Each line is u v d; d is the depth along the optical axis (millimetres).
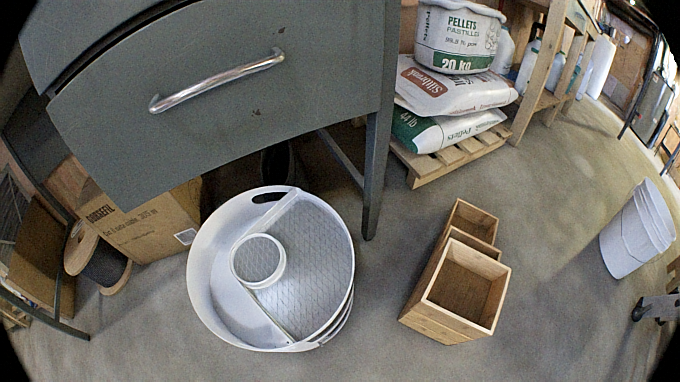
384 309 510
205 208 661
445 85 588
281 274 359
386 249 611
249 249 378
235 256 369
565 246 540
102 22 68
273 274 344
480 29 481
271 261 363
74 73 88
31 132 195
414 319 413
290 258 376
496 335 424
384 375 407
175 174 215
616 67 1616
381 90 269
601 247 488
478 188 725
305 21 168
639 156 908
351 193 736
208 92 176
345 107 265
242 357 435
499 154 836
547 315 417
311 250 385
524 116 742
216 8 123
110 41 92
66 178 444
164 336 441
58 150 326
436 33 505
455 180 752
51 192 397
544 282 483
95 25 64
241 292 402
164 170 203
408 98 616
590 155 852
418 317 389
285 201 443
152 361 382
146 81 133
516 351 381
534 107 685
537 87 616
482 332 284
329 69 218
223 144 224
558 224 598
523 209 656
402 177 769
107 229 410
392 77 274
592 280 431
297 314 317
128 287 520
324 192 744
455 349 424
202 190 680
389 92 291
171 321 473
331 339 470
